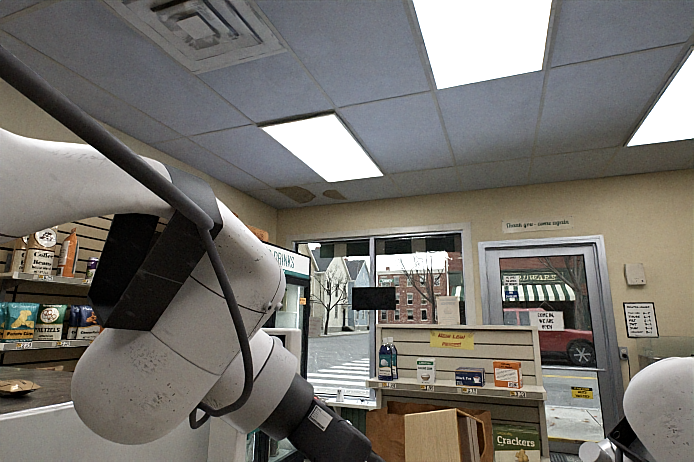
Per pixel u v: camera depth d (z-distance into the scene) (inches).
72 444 26.34
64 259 88.67
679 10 66.93
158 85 90.18
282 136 113.03
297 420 12.99
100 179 6.79
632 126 106.15
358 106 98.00
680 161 128.88
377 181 150.43
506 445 72.74
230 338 9.48
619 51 77.17
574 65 81.34
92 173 6.77
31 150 6.52
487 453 28.47
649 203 136.74
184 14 68.27
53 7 67.84
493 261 153.29
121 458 29.56
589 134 111.14
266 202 178.86
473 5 65.53
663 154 123.72
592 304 138.72
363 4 66.42
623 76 84.93
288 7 67.24
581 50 77.01
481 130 109.52
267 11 68.16
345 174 141.80
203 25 69.58
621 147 119.15
